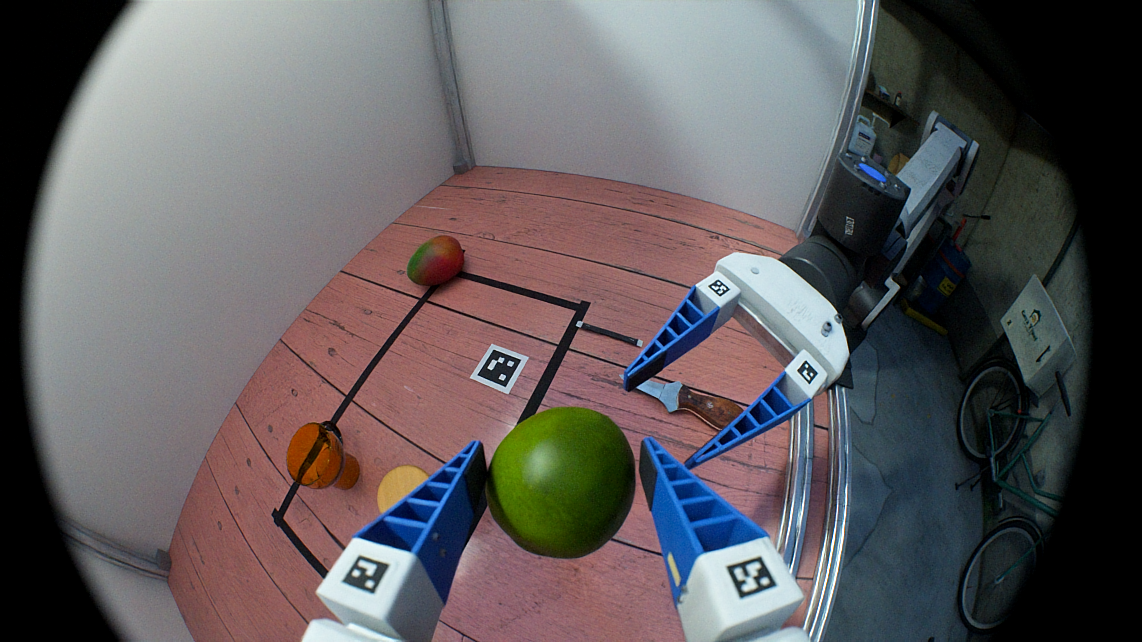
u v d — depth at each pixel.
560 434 0.119
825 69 0.337
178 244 0.244
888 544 0.583
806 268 0.154
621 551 0.297
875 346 1.240
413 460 0.377
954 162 0.097
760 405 0.129
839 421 0.327
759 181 0.640
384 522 0.073
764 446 0.355
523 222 0.712
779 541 0.261
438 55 0.642
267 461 0.354
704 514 0.080
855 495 0.791
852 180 0.118
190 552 0.186
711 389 0.421
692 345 0.177
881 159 1.071
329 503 0.326
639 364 0.161
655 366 0.162
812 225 0.607
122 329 0.142
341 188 0.583
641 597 0.258
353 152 0.571
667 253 0.616
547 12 0.505
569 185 0.825
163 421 0.235
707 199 0.754
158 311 0.224
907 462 0.781
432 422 0.413
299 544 0.277
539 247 0.645
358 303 0.579
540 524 0.101
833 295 0.141
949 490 0.553
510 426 0.407
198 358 0.327
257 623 0.163
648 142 0.707
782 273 0.163
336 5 0.300
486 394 0.439
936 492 0.598
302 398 0.437
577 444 0.115
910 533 0.554
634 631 0.231
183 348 0.290
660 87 0.578
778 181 0.611
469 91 0.757
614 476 0.112
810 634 0.155
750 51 0.408
